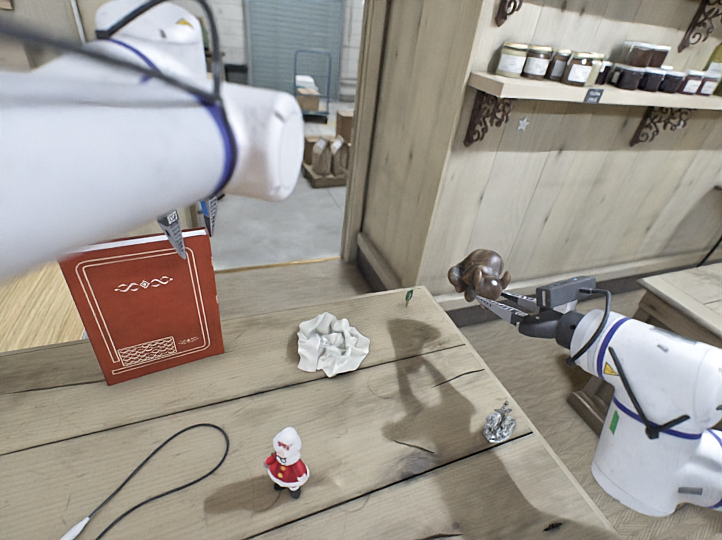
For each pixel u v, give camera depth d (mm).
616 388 537
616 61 1645
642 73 1547
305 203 3509
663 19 1667
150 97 224
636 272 2765
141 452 640
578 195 2119
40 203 145
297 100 5834
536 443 745
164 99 235
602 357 534
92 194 168
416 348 916
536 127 1738
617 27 1602
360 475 653
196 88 237
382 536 582
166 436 667
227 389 759
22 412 672
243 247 2792
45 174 146
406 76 1889
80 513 559
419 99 1800
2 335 1290
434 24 1624
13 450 619
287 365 826
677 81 1633
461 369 878
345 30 6589
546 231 2193
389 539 580
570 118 1784
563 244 2327
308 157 3959
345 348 881
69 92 174
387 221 2283
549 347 2314
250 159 314
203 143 253
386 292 1081
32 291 1475
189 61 418
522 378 2083
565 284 603
